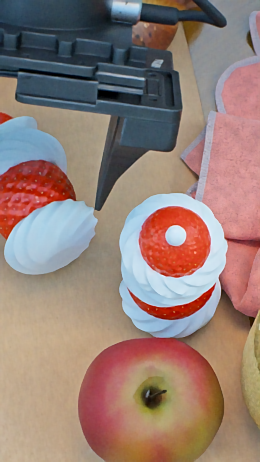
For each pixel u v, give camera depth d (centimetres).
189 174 52.1
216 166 50.4
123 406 42.2
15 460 47.1
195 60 54.3
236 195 49.6
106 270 50.3
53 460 47.1
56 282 50.1
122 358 43.0
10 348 48.9
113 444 42.6
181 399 42.3
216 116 50.9
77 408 48.0
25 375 48.5
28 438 47.5
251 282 47.2
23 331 49.2
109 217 51.2
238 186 49.8
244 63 53.3
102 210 51.3
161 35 52.4
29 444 47.4
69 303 49.7
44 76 36.3
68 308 49.6
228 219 49.2
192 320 47.6
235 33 55.0
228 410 48.1
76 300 49.8
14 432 47.6
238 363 48.8
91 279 50.1
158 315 46.2
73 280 50.1
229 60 54.4
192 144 52.3
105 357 43.5
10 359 48.8
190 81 53.9
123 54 36.6
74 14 37.6
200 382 42.8
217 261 43.5
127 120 37.1
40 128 52.9
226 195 49.7
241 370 44.6
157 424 42.1
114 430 42.3
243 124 50.5
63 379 48.4
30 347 49.0
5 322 49.4
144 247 42.5
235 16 55.4
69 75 36.6
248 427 47.8
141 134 37.3
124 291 48.3
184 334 47.9
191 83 53.9
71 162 52.2
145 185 51.8
